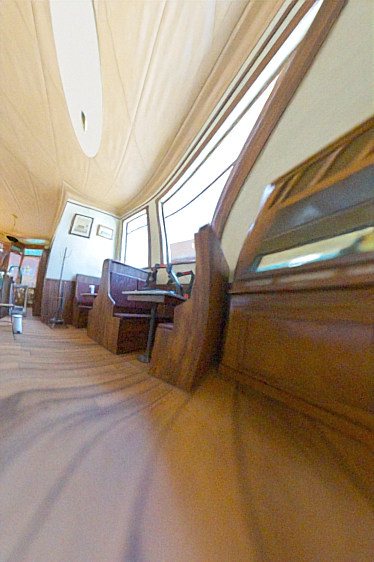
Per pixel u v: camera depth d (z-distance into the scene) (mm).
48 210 3324
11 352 971
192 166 1758
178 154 1942
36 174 2442
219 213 1358
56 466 350
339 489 515
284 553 368
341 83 1164
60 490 328
